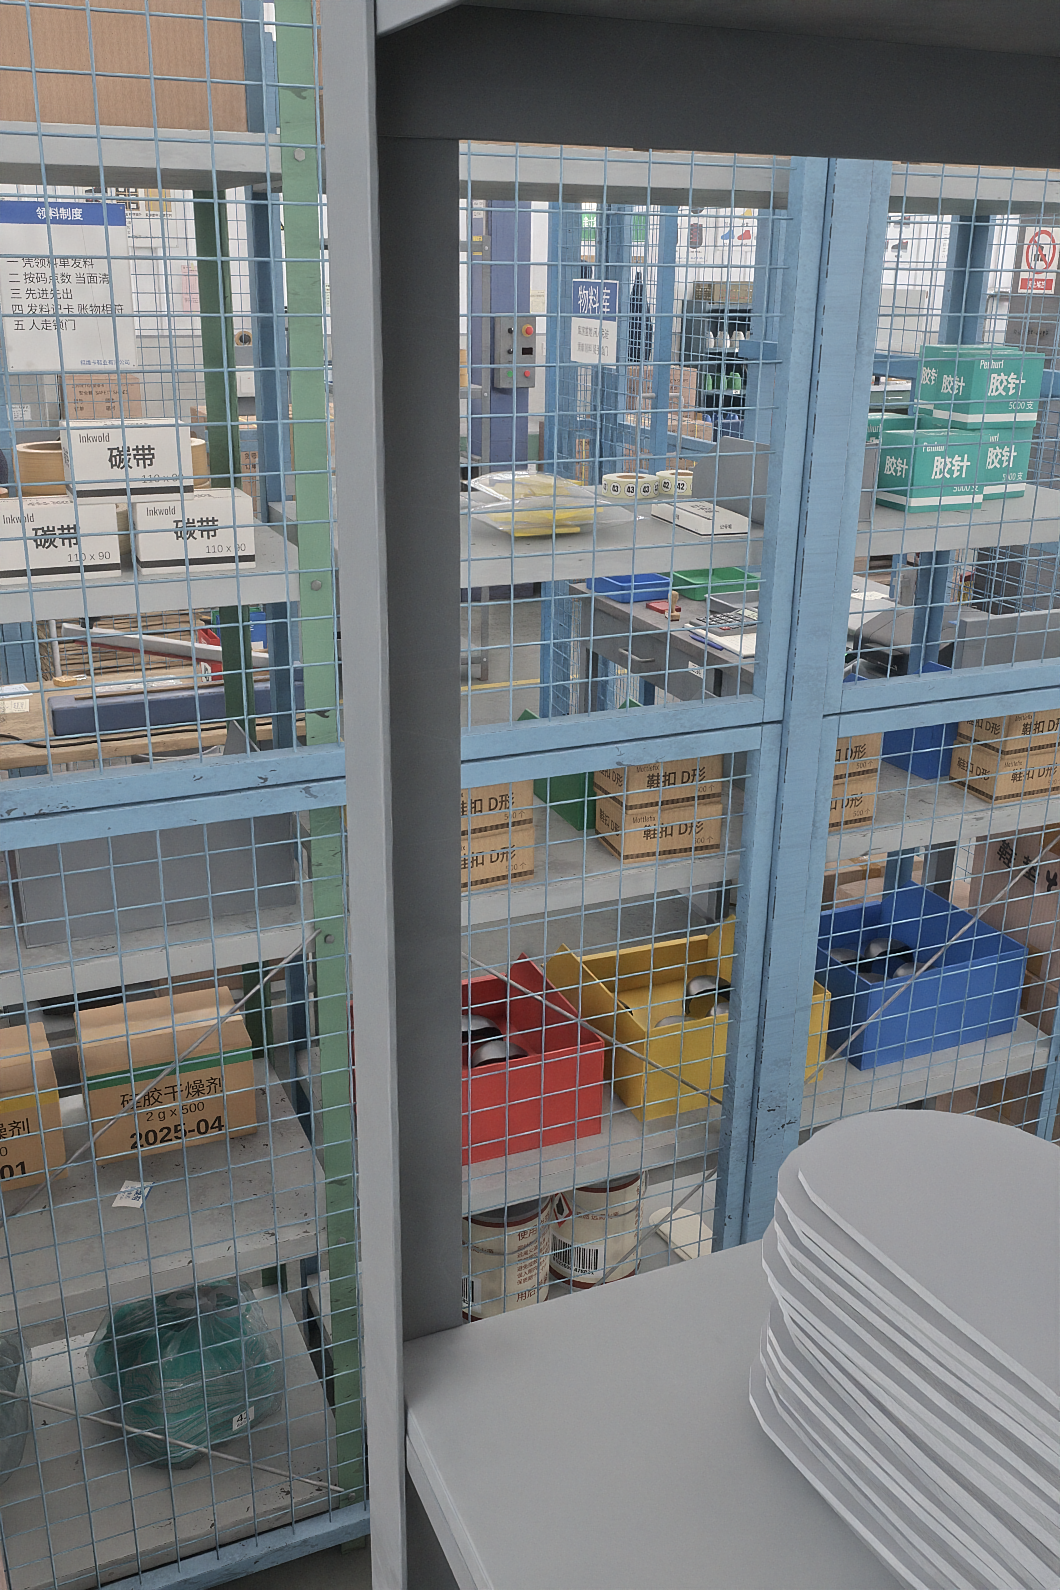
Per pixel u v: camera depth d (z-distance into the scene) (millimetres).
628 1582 394
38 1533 1875
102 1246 1619
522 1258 2199
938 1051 2232
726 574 3917
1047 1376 339
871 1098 2043
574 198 1805
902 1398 374
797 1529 411
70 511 1409
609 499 1969
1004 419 1972
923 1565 385
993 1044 2255
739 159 1546
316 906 1637
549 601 4851
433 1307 483
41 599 1407
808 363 1591
